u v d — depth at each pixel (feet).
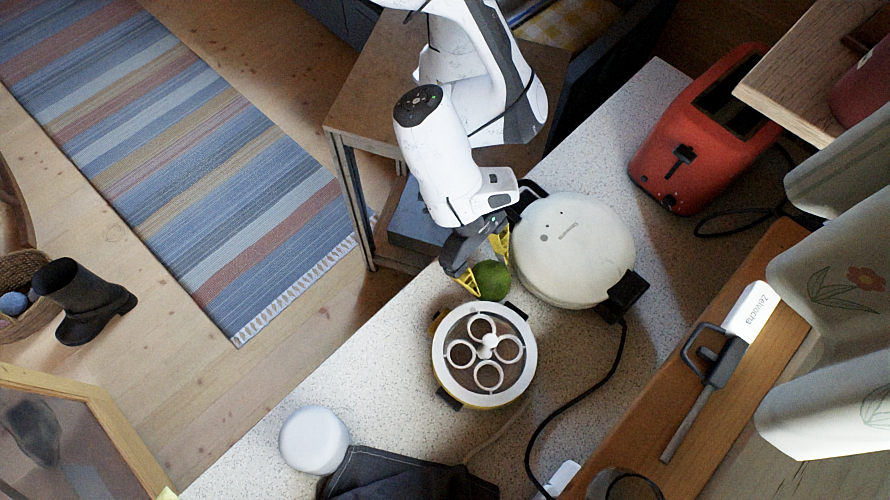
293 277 5.871
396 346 2.633
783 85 1.842
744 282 1.958
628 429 1.721
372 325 2.680
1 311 5.464
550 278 2.540
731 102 2.558
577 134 3.236
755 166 3.145
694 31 5.320
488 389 2.327
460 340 2.425
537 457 2.410
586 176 3.099
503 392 2.329
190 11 7.728
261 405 5.253
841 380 1.024
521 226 2.689
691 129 2.520
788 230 2.058
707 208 3.011
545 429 2.465
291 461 2.047
